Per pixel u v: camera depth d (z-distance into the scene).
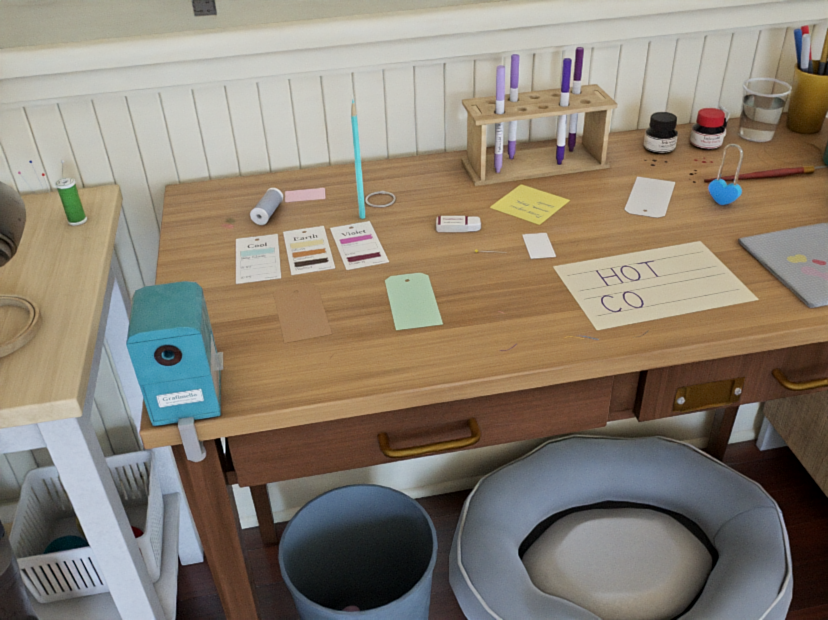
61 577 1.223
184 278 0.970
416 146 1.225
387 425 0.848
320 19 1.082
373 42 1.100
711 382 0.904
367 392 0.801
